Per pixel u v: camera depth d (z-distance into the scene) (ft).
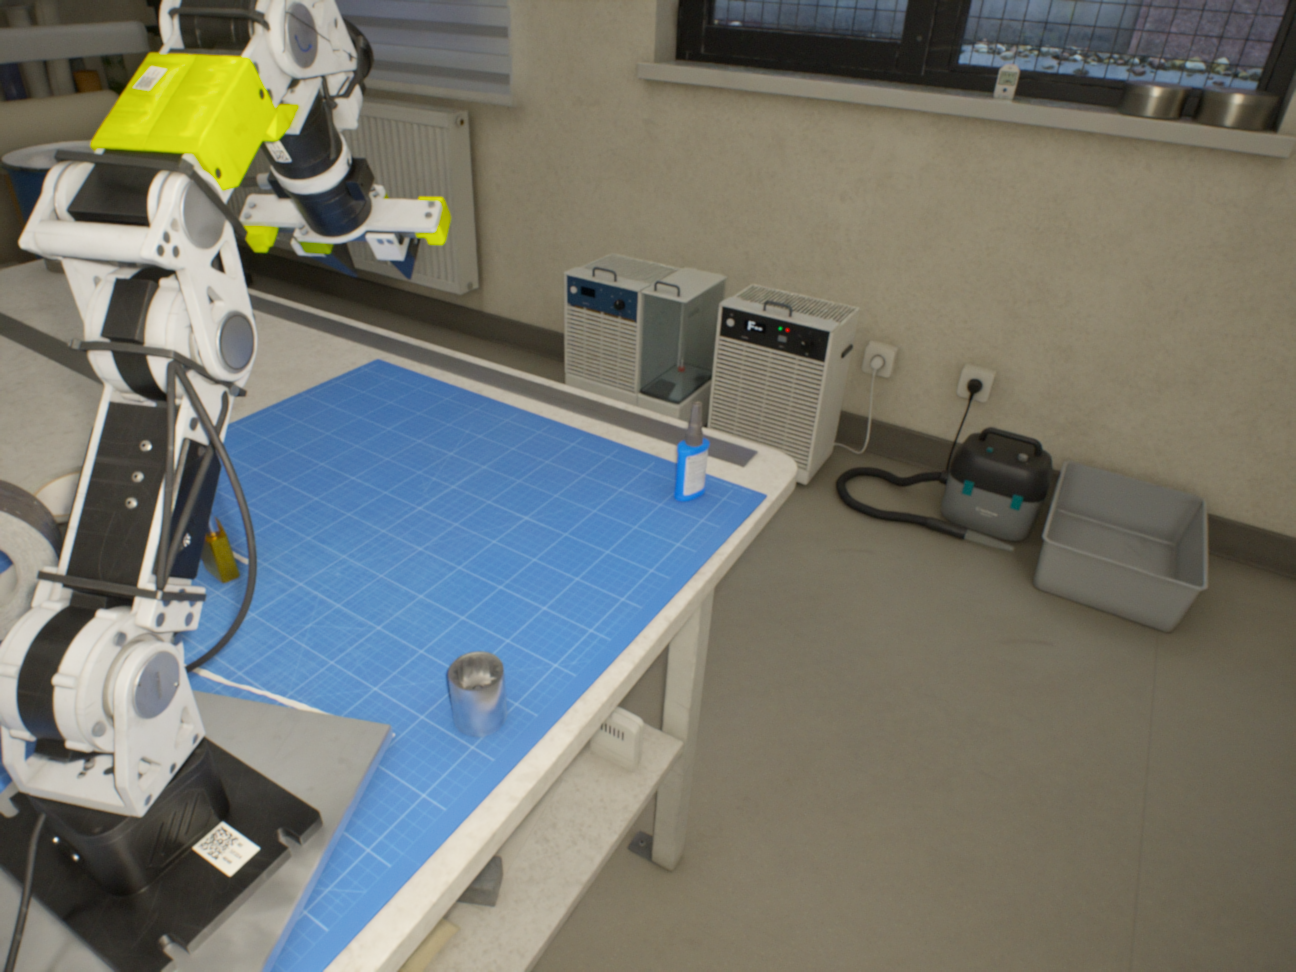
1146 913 4.209
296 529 2.655
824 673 5.609
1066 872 4.399
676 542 2.672
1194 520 6.756
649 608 2.395
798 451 7.433
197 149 1.427
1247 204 5.813
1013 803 4.766
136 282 1.455
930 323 7.392
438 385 3.575
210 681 2.092
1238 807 4.777
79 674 1.345
